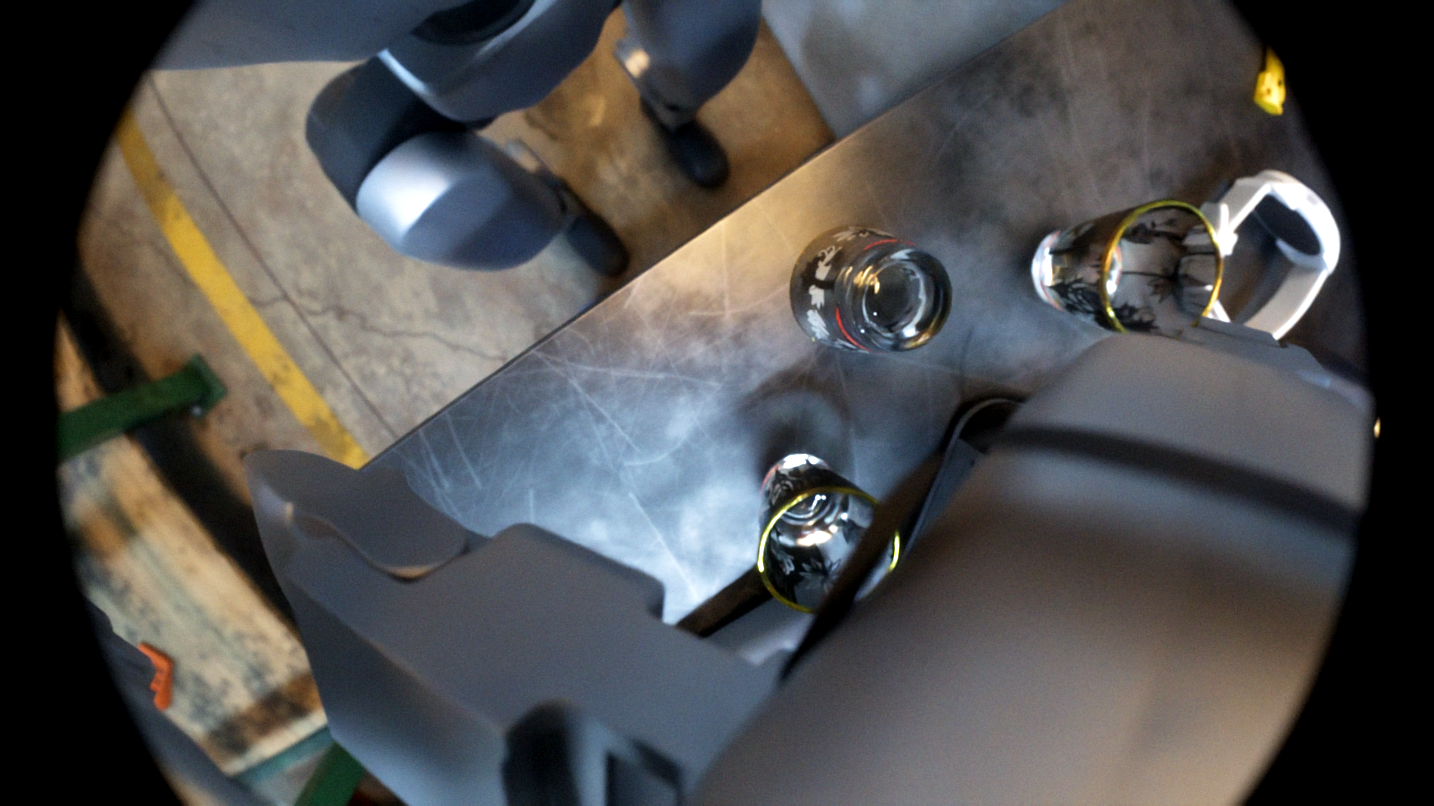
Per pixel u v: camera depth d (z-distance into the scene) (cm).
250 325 102.0
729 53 42.8
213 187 94.9
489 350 106.1
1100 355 5.4
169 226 95.9
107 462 85.5
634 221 101.5
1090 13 19.7
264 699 99.5
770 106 97.5
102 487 86.6
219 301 100.4
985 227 21.7
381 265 100.9
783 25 88.0
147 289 98.7
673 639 5.4
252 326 102.1
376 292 102.1
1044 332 23.0
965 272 22.2
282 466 7.9
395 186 33.2
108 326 99.8
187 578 92.0
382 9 16.7
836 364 22.9
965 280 22.2
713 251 21.5
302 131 93.7
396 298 102.6
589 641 5.3
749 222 21.3
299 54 16.1
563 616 5.5
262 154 94.2
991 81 20.3
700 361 22.6
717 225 21.2
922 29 55.9
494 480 23.4
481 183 36.2
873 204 21.3
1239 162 21.4
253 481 7.8
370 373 106.0
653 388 22.7
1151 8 19.6
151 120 90.1
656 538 24.5
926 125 20.6
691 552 24.8
